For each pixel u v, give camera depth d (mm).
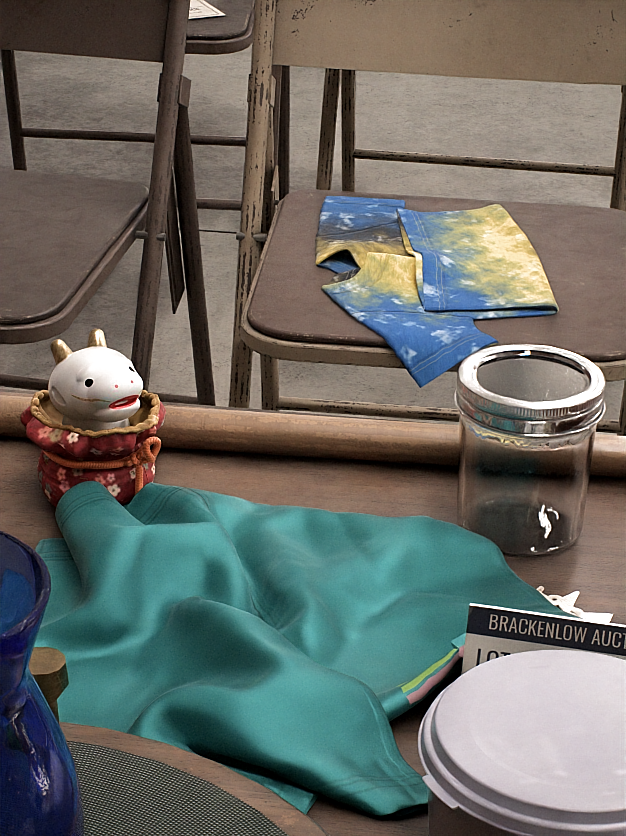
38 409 1069
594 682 845
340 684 902
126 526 1013
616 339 1958
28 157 3670
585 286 2066
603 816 771
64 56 4187
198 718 881
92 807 800
